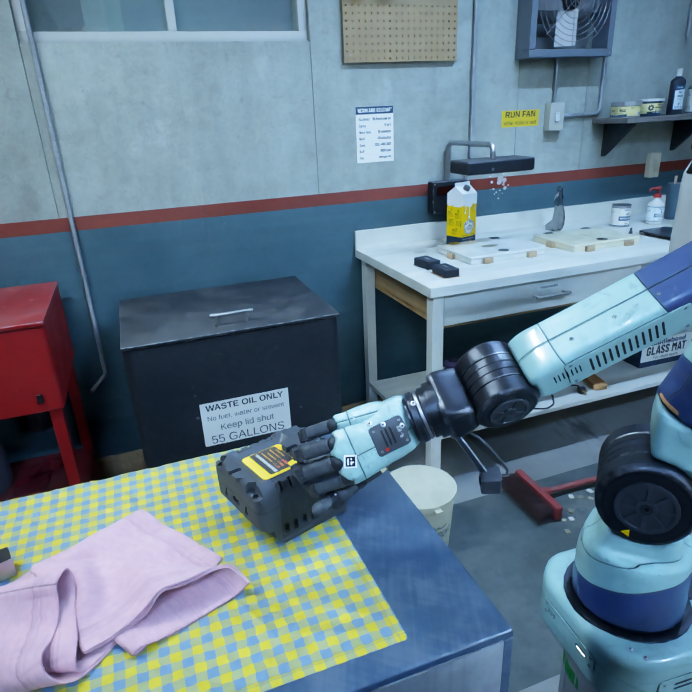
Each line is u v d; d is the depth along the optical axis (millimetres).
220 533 734
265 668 552
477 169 2150
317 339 1955
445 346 2905
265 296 2165
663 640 742
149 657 569
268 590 642
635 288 588
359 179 2449
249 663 558
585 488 2311
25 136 1980
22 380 1733
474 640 571
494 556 1986
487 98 2528
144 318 1987
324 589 640
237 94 2169
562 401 2473
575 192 2862
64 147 2032
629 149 2888
